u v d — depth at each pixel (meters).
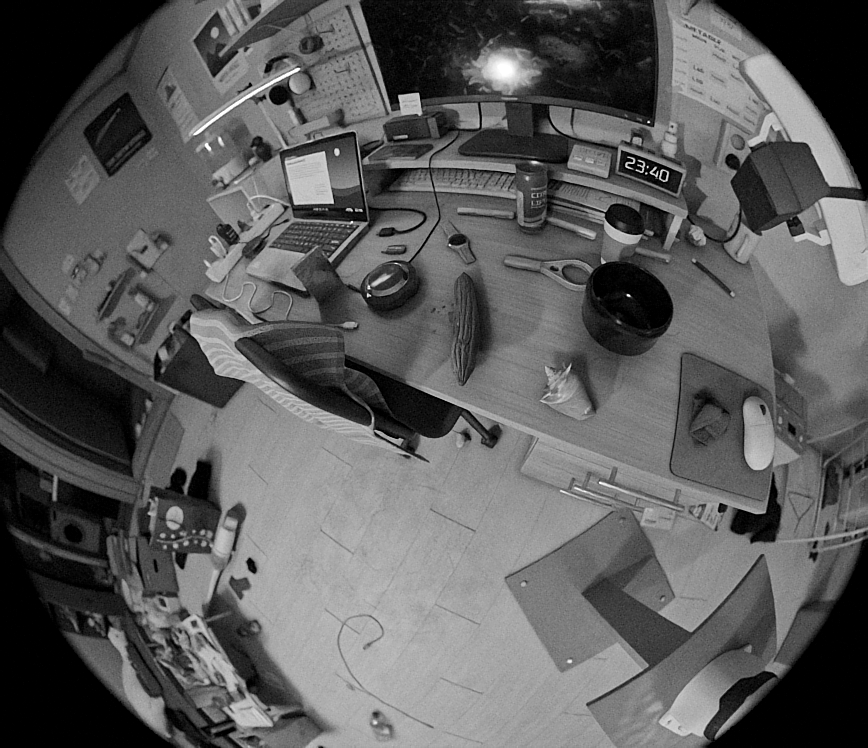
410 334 0.426
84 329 0.776
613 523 0.799
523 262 0.428
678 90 0.210
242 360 0.284
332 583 0.899
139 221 0.942
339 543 0.974
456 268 0.468
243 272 0.654
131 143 0.557
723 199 0.346
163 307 1.367
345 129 0.680
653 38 0.110
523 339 0.384
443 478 1.022
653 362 0.327
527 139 0.450
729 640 0.105
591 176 0.375
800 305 0.325
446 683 0.631
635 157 0.313
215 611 0.849
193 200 1.257
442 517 0.958
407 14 0.222
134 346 1.135
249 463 1.214
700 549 0.639
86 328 0.792
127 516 1.226
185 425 1.445
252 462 1.213
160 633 0.614
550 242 0.456
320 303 0.499
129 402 1.858
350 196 0.537
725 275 0.351
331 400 0.271
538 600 0.739
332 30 0.314
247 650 0.735
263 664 0.696
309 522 1.032
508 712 0.507
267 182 0.751
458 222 0.526
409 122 0.516
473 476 1.003
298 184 0.583
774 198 0.063
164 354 1.016
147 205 0.944
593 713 0.130
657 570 0.663
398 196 0.626
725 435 0.251
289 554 0.978
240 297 0.598
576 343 0.365
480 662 0.664
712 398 0.268
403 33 0.267
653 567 0.674
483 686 0.602
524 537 0.867
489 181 0.562
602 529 0.800
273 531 1.036
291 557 0.970
